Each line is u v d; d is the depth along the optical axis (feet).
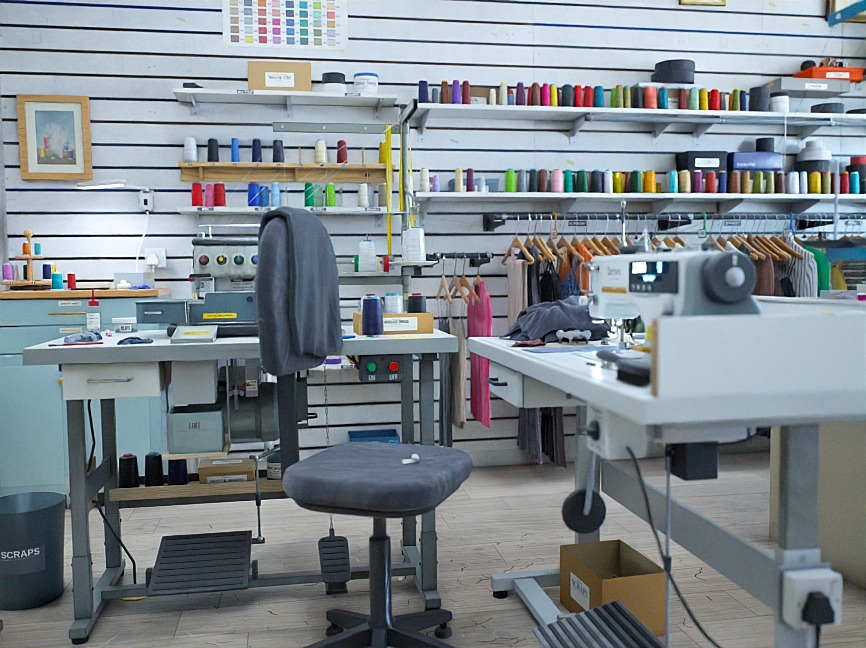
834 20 5.149
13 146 11.403
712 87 13.204
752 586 5.274
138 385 6.738
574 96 12.163
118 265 11.754
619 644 5.859
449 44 12.398
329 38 12.068
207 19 11.753
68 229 11.602
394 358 7.079
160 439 10.830
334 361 11.812
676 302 4.761
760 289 12.012
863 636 6.824
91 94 11.541
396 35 12.248
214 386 6.914
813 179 12.833
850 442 7.941
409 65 12.311
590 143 12.898
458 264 12.644
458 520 10.140
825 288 11.965
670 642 6.758
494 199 12.333
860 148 13.748
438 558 8.805
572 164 12.865
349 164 11.942
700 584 7.990
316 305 6.367
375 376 7.058
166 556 7.693
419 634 6.199
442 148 12.481
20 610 7.570
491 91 11.882
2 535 7.468
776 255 11.867
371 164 11.999
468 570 8.441
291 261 6.059
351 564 8.657
